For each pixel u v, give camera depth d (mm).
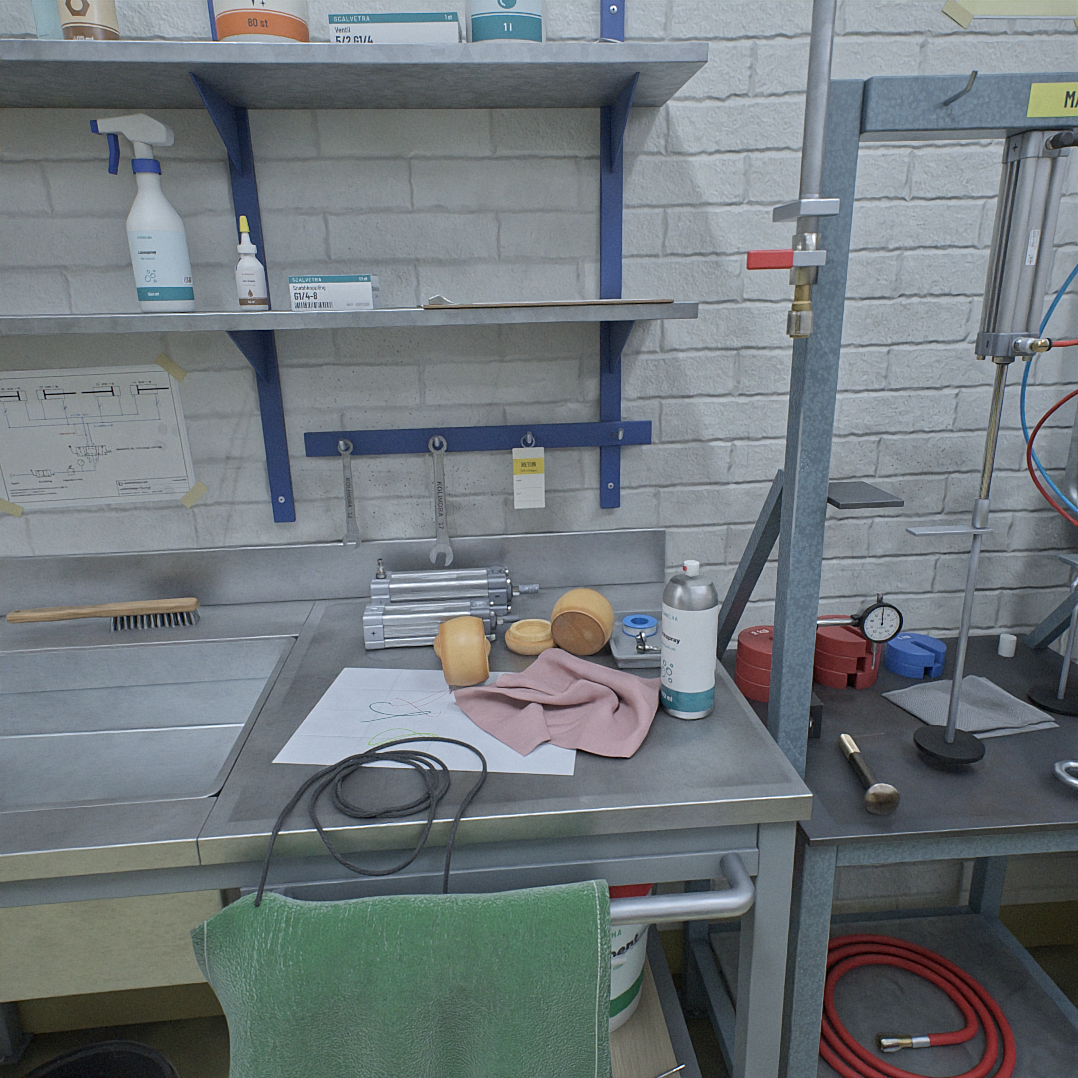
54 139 1170
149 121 1043
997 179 1294
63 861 771
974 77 770
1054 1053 1306
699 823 818
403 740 928
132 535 1343
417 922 745
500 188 1236
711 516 1417
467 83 1057
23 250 1208
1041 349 862
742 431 1378
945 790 1024
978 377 1384
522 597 1373
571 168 1236
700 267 1294
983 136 864
